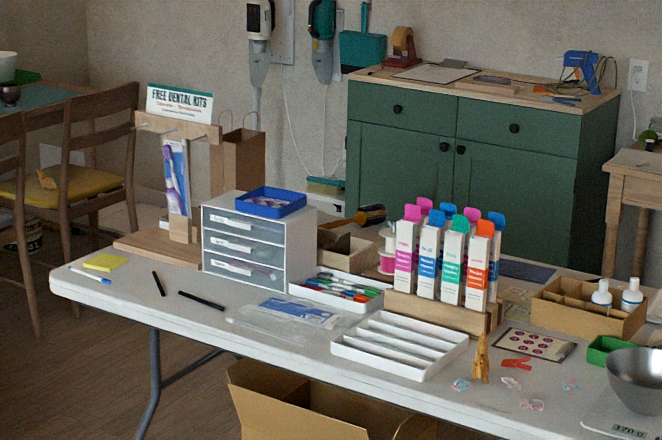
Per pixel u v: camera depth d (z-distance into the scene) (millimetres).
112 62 5142
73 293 2464
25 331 3909
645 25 3732
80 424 3300
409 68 4059
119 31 5064
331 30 4338
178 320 2302
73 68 5148
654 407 1863
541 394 2010
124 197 4178
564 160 3585
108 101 3868
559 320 2262
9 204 4049
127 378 3589
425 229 2233
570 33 3887
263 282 2481
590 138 3630
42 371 3621
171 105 2582
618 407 1931
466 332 2231
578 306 2285
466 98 3717
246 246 2437
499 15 4016
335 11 4364
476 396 1999
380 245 2734
